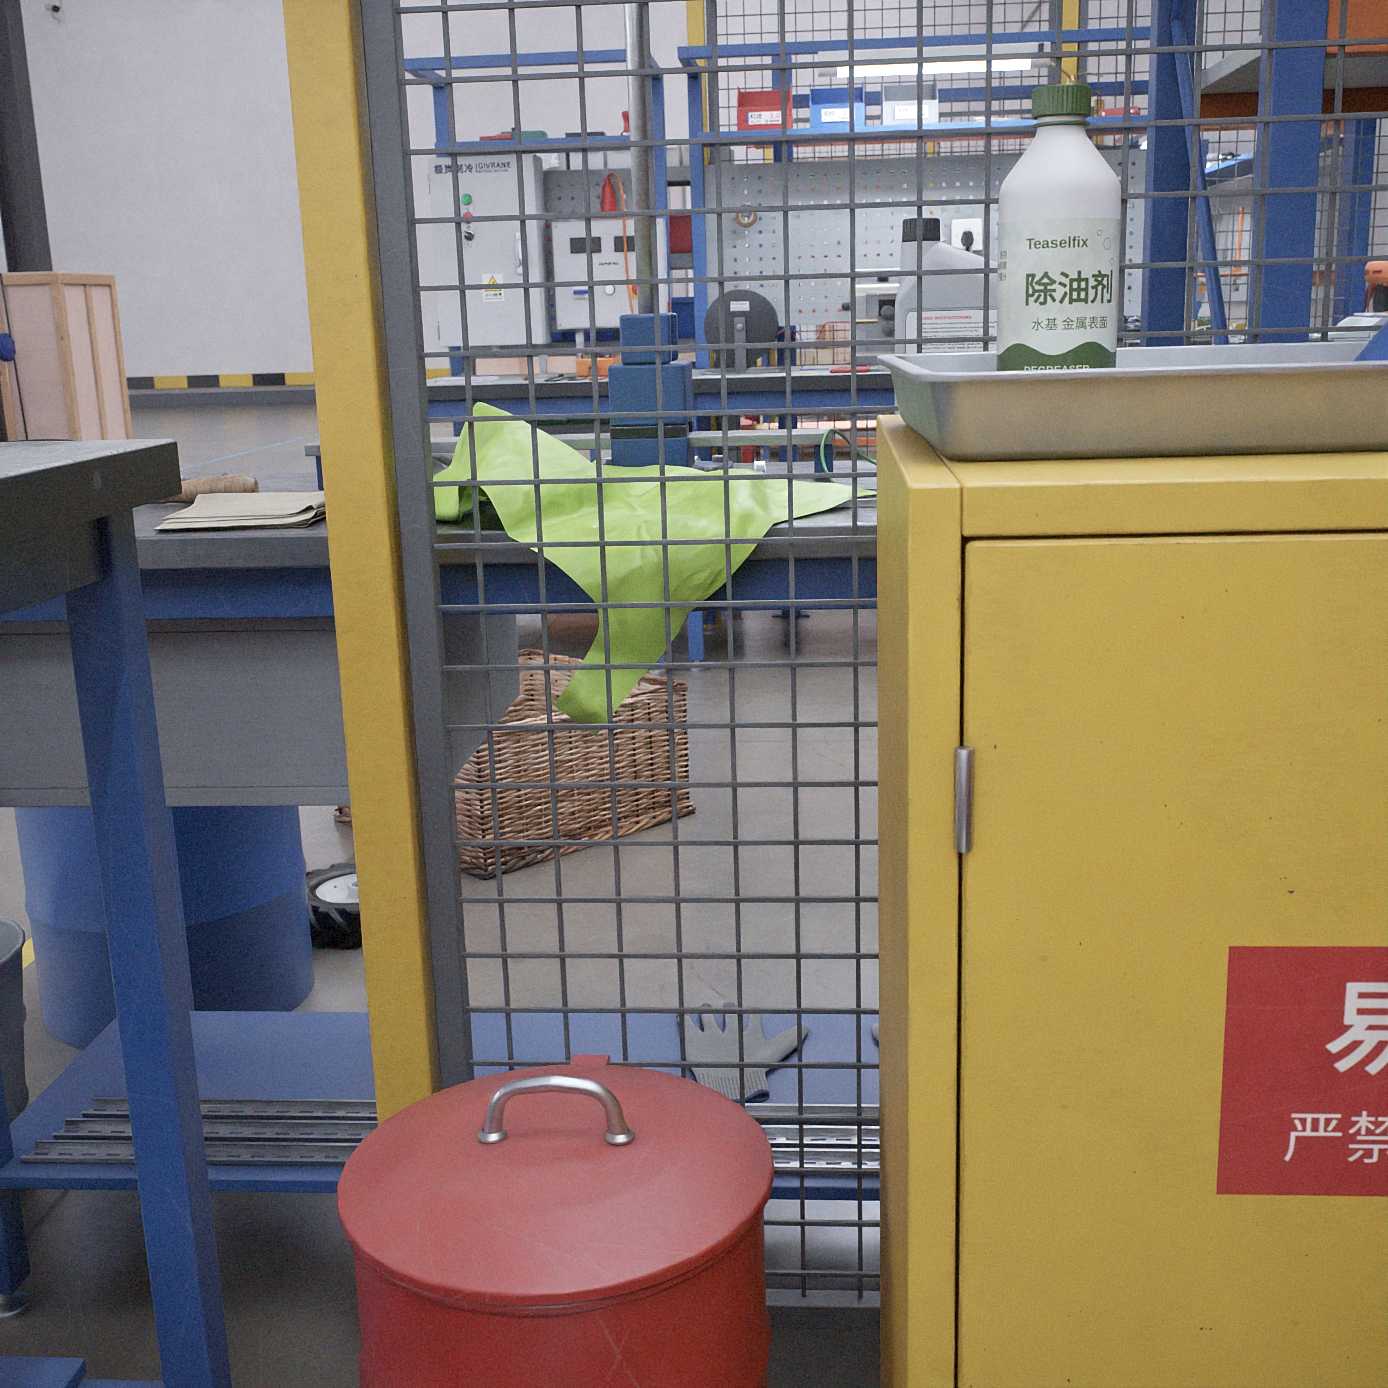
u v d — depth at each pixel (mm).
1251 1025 756
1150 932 750
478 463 1380
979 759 736
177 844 2145
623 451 1649
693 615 4370
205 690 1491
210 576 1421
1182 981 754
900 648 800
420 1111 1179
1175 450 790
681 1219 1028
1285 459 768
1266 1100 765
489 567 1400
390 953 1333
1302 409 778
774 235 4638
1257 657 715
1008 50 4120
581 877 2830
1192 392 776
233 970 2220
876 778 3365
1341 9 1133
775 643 4738
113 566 1095
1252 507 700
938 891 753
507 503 1351
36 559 1002
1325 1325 791
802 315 4685
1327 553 702
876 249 4626
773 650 4642
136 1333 1589
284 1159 1573
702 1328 1029
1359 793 727
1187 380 774
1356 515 697
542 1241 1003
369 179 1208
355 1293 1643
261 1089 1734
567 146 1190
